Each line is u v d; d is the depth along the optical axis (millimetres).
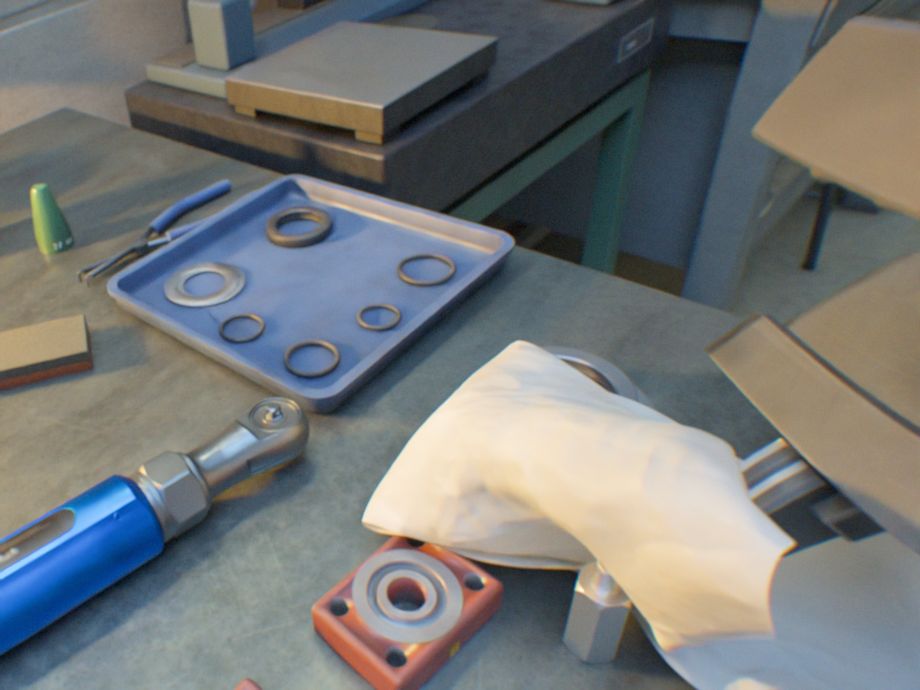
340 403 430
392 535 359
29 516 404
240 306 525
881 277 249
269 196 627
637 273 1951
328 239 579
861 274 1815
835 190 1754
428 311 460
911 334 235
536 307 479
